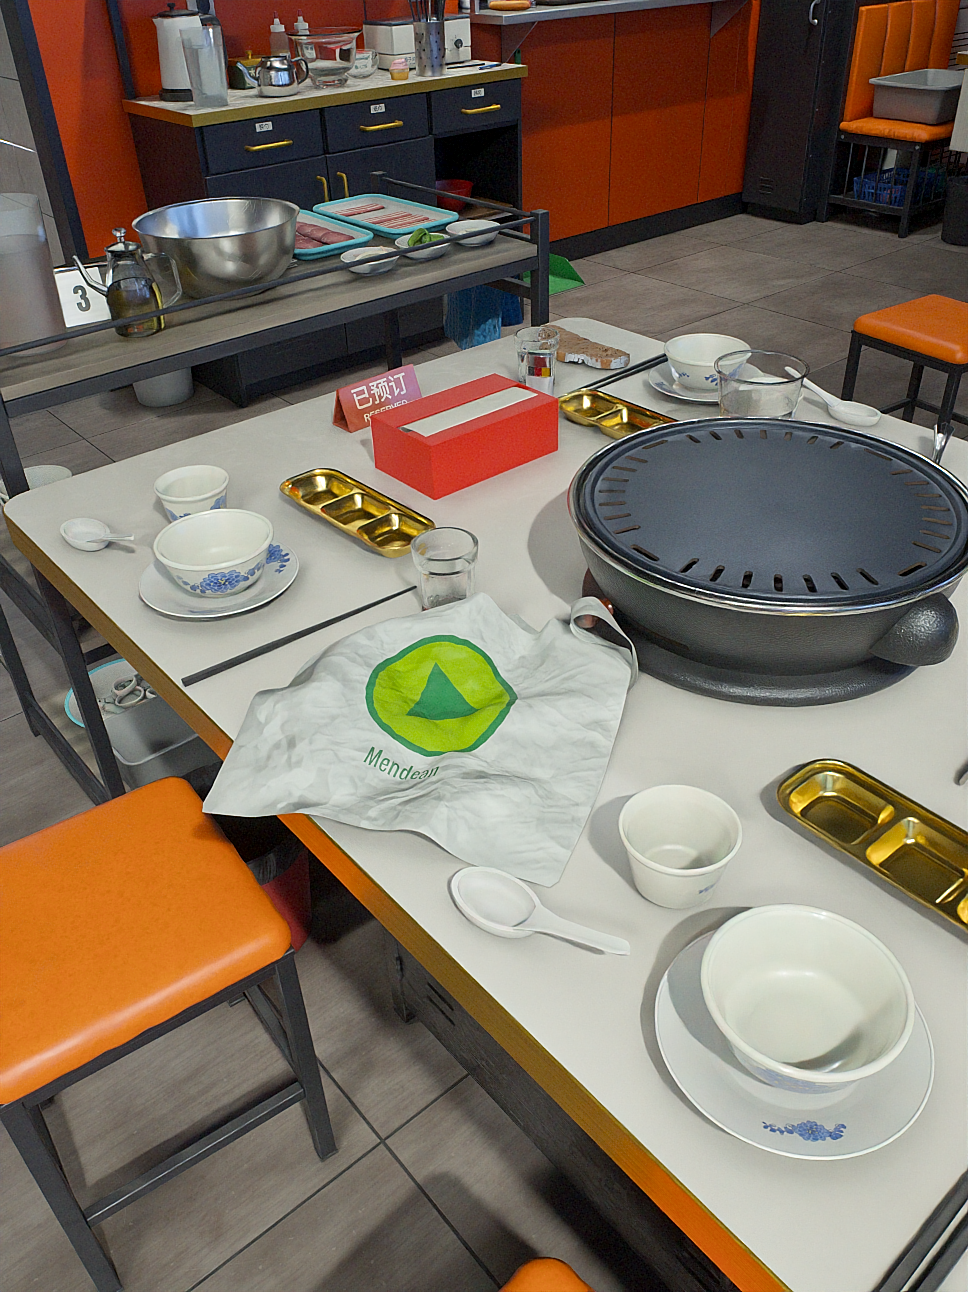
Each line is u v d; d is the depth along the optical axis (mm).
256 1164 1306
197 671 897
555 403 1198
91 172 3122
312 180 3103
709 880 644
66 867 1125
